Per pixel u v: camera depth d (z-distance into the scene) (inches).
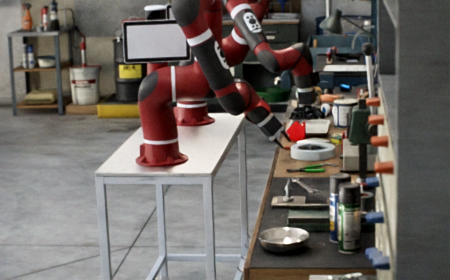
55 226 248.14
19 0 399.63
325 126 183.42
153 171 151.66
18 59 405.64
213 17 144.60
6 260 223.78
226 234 239.22
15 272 216.01
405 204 68.73
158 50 153.03
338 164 156.54
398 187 68.48
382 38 101.58
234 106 143.18
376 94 210.43
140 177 151.52
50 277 212.73
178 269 216.33
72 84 387.95
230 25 372.19
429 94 66.75
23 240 237.69
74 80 386.34
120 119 376.82
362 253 115.86
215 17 144.66
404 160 67.99
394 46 101.67
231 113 144.25
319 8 390.74
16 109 388.75
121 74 383.52
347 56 251.97
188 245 231.90
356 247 115.91
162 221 199.01
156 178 151.30
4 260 223.79
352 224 115.04
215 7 143.63
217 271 214.62
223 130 178.88
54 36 380.43
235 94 142.38
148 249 229.70
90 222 250.86
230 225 246.03
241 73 376.25
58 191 279.94
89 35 400.29
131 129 358.68
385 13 100.94
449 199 68.38
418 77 66.53
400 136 67.61
